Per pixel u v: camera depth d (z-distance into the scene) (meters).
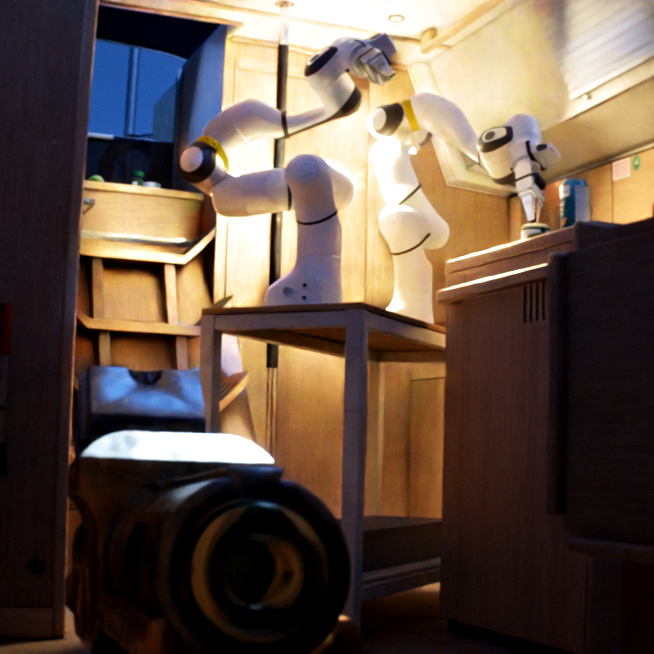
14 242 2.435
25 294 2.434
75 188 2.495
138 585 1.063
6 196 2.437
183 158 2.849
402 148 3.370
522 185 2.927
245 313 2.619
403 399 4.307
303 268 2.712
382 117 3.297
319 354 4.190
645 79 3.364
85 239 4.035
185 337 3.782
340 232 2.750
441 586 2.741
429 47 4.027
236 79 4.155
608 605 2.199
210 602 0.892
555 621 2.287
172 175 4.632
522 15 3.767
